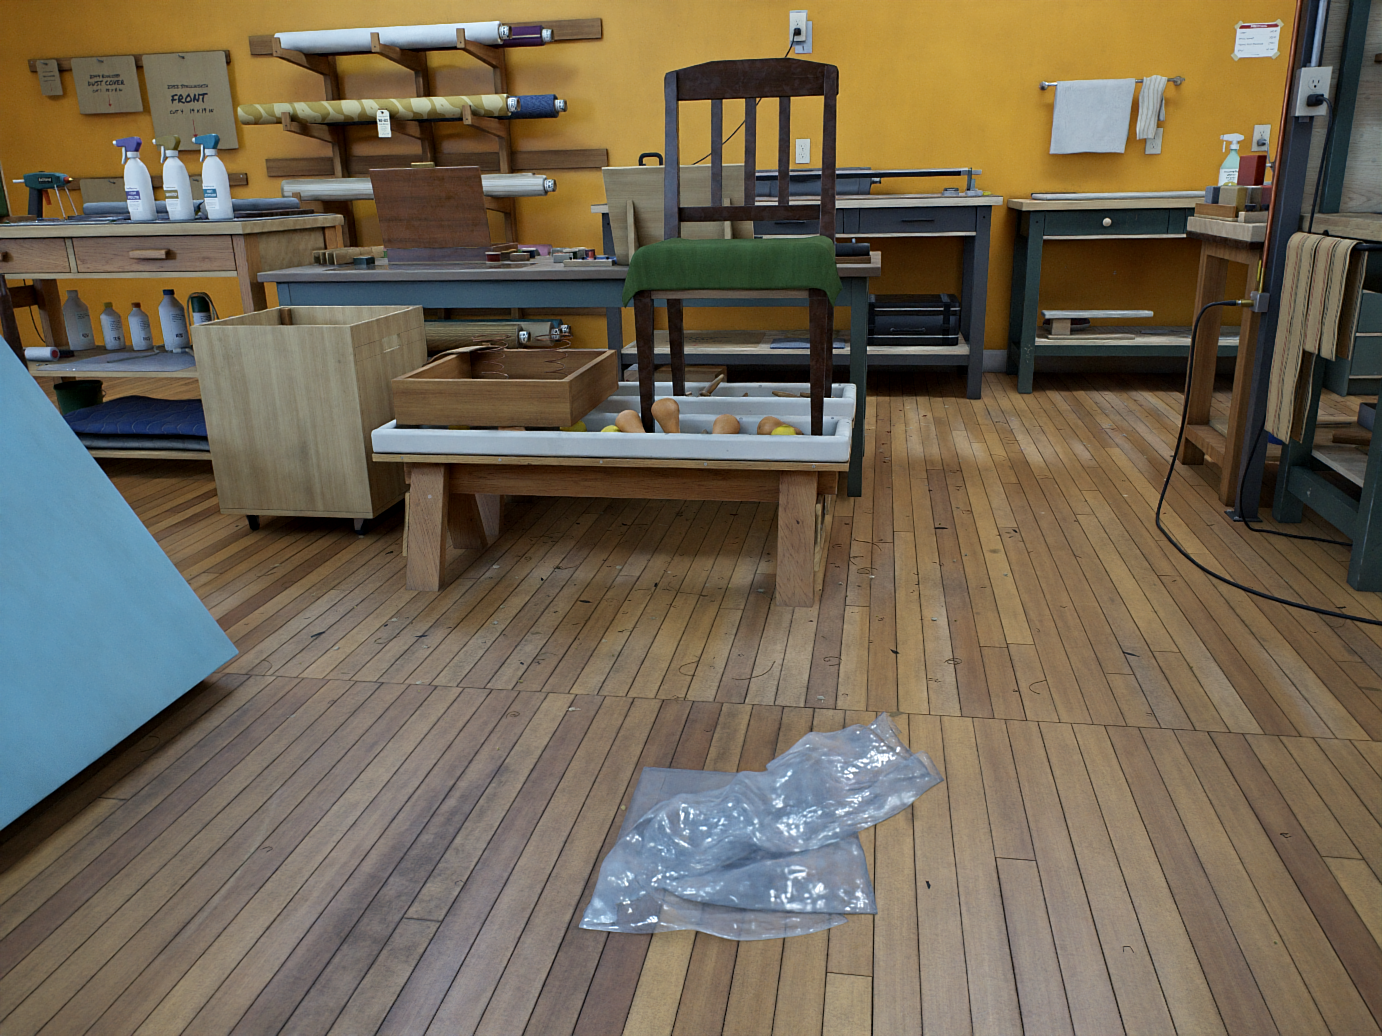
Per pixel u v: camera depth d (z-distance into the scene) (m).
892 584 2.638
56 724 1.754
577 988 1.339
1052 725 1.947
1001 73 5.005
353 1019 1.298
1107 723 1.950
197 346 2.953
